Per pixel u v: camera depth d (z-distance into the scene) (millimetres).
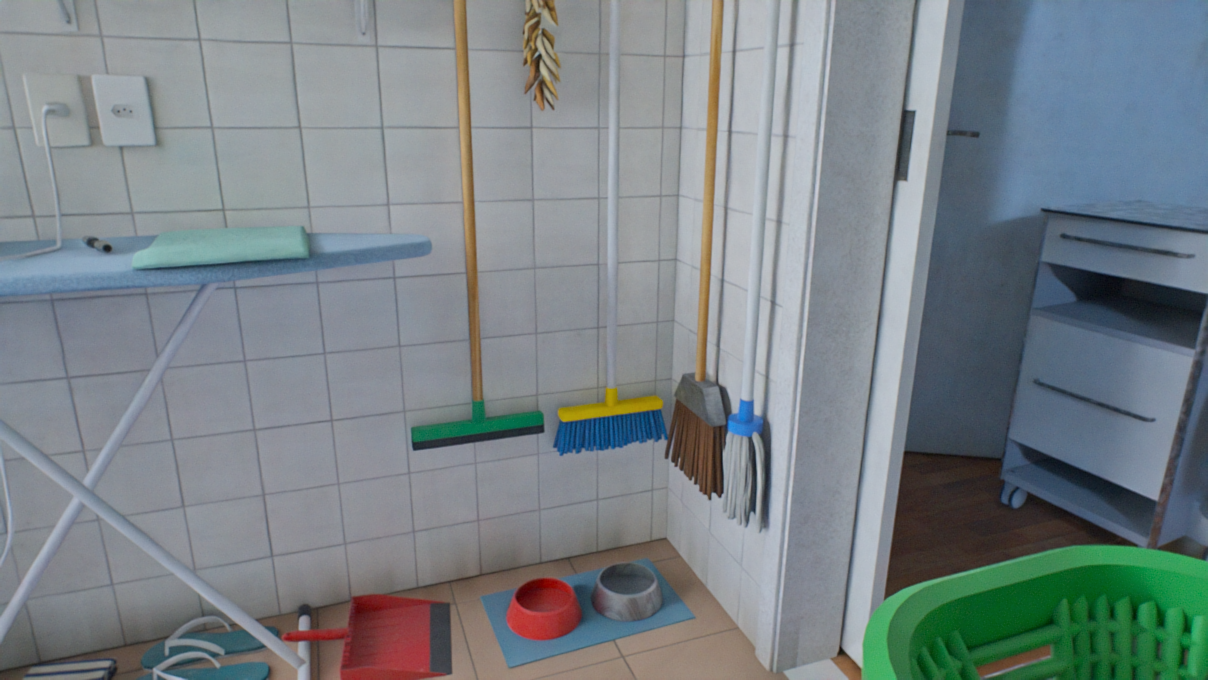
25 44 1306
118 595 1617
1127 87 2192
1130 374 1885
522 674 1586
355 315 1627
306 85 1473
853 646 1617
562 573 1926
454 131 1593
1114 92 2201
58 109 1314
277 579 1730
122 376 1502
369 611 1767
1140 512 2022
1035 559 300
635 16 1658
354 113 1516
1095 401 1946
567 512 1952
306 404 1643
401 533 1808
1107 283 2221
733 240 1589
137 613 1642
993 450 2563
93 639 1625
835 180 1308
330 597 1788
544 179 1688
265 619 1743
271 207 1511
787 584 1536
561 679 1573
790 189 1380
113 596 1614
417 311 1671
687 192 1767
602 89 1677
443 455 1788
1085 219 1935
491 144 1627
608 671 1597
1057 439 2077
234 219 1494
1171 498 1874
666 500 2051
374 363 1670
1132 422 1895
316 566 1755
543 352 1804
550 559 1974
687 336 1841
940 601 279
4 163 1341
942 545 2070
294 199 1522
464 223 1655
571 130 1679
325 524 1734
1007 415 2521
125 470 1552
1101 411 1961
